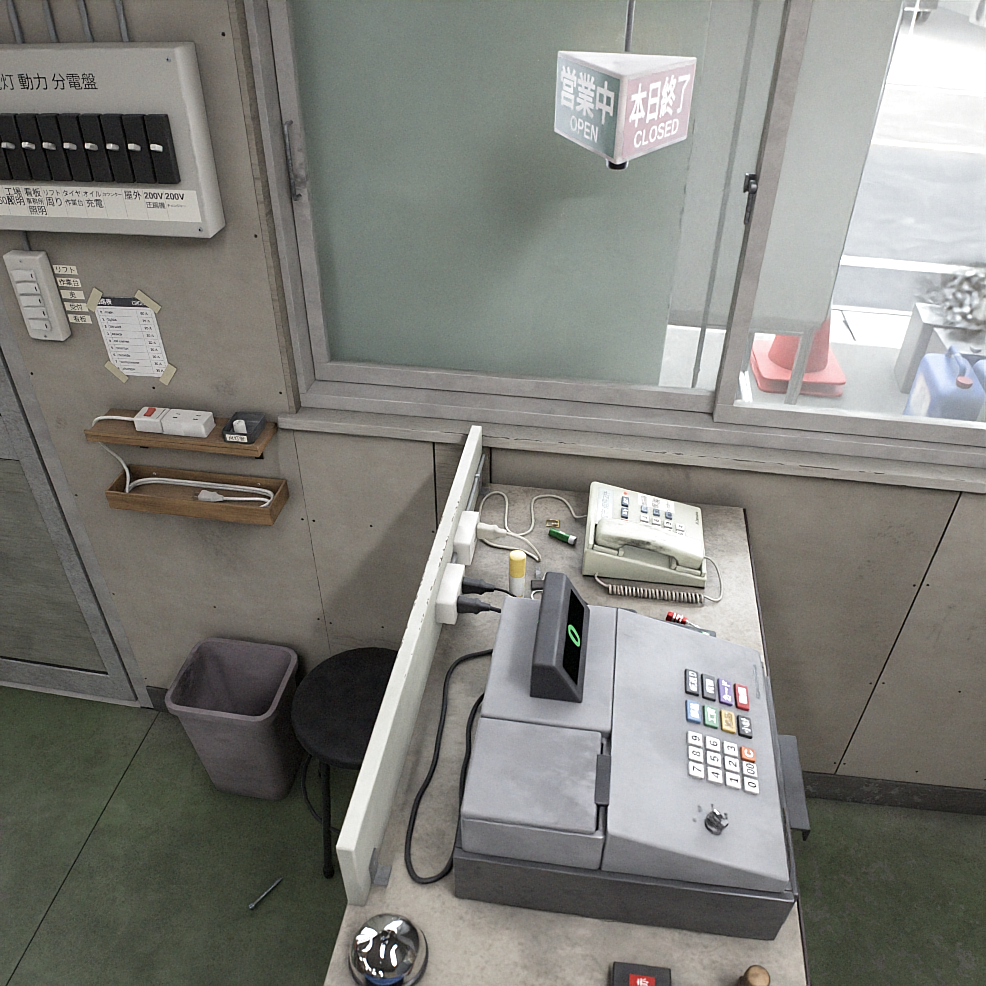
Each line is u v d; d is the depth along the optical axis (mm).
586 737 880
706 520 1459
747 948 865
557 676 892
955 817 1963
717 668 1003
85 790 2000
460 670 1177
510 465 1539
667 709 931
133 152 1195
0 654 2203
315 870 1850
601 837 799
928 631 1634
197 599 1901
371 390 1556
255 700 2032
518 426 1511
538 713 905
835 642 1689
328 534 1713
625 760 862
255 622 1919
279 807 1978
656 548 1291
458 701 1133
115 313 1460
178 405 1567
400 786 1024
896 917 1765
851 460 1437
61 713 2187
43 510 1814
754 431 1456
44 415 1632
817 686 1775
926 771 1897
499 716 903
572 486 1547
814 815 1972
